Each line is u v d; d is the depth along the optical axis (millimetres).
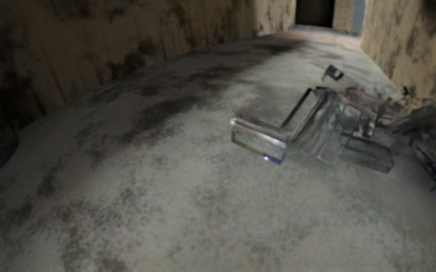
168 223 194
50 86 508
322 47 1282
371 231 154
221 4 1227
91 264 140
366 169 234
